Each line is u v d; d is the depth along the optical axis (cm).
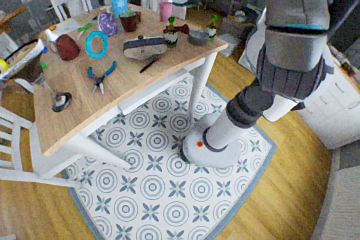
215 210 80.9
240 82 146.7
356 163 66.7
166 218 76.5
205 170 94.9
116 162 64.2
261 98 32.0
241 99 41.2
